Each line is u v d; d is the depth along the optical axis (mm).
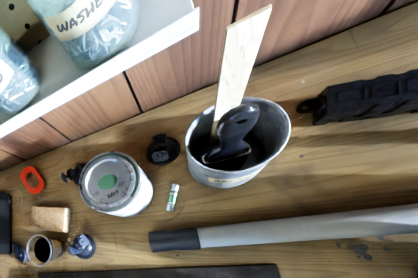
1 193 689
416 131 257
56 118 457
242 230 313
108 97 404
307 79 316
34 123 468
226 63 193
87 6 146
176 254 389
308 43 320
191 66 345
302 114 315
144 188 358
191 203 385
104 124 495
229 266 341
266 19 155
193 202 383
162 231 384
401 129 263
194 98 402
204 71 358
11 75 212
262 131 302
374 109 259
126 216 434
